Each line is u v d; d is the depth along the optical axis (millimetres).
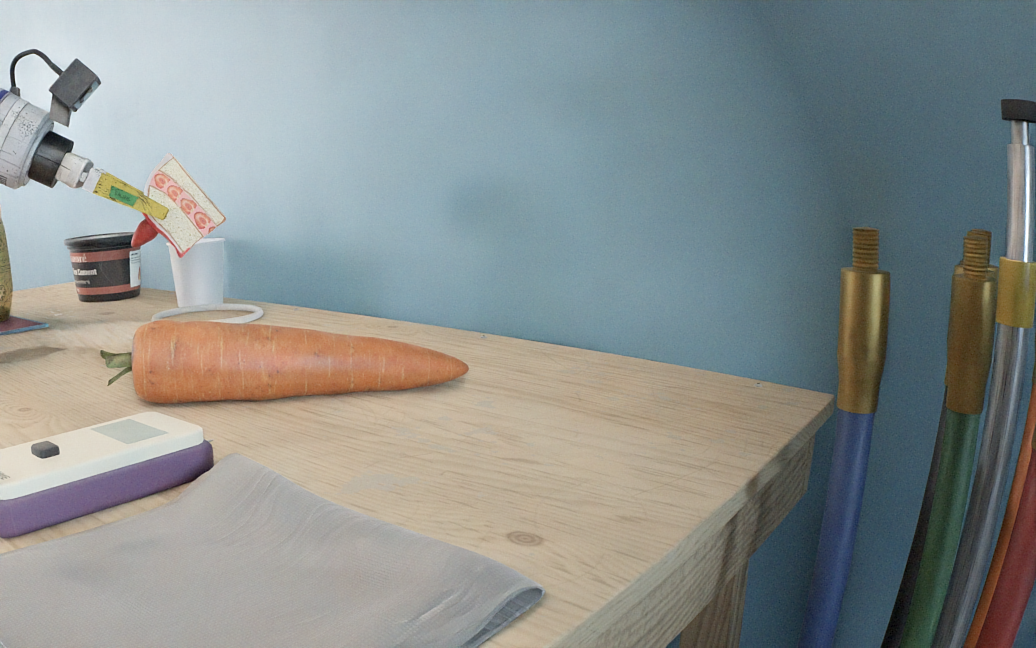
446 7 727
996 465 314
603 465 389
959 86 336
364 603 277
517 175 710
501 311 763
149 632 277
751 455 370
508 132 706
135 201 841
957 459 249
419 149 808
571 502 351
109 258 1126
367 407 536
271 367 553
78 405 609
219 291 1021
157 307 1054
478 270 778
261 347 554
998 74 305
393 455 441
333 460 444
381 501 382
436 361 550
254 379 556
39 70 1541
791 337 504
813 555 508
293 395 566
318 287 996
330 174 933
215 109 1094
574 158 650
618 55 583
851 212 438
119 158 1347
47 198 1624
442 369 550
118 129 1330
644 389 510
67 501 390
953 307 243
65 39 1423
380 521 327
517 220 722
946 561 258
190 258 997
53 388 669
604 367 577
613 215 630
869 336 254
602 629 266
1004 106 271
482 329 789
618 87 592
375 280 909
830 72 424
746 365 545
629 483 362
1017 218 280
